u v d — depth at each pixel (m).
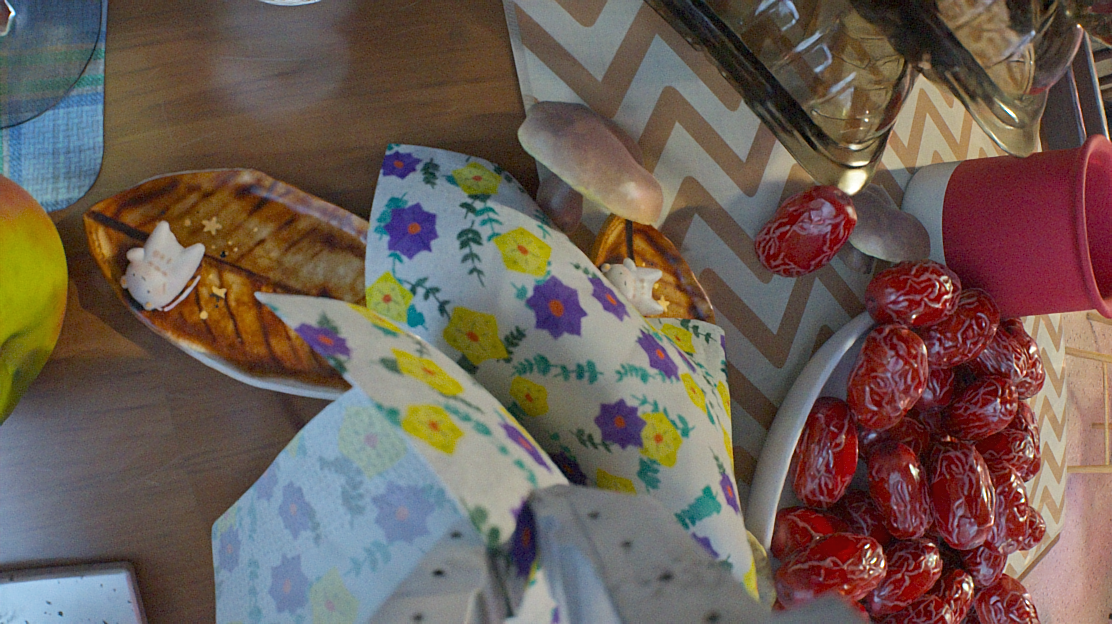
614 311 0.181
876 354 0.221
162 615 0.170
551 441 0.189
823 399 0.248
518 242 0.180
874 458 0.245
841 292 0.287
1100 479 2.141
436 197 0.183
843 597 0.201
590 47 0.232
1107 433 1.697
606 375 0.171
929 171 0.301
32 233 0.121
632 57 0.240
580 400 0.174
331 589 0.136
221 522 0.174
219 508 0.180
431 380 0.125
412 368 0.126
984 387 0.240
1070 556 2.024
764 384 0.266
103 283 0.166
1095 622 2.202
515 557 0.093
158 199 0.169
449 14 0.211
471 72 0.215
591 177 0.181
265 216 0.183
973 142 0.347
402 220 0.180
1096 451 2.103
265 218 0.183
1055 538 0.418
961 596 0.247
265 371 0.182
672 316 0.241
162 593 0.171
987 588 0.259
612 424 0.172
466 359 0.183
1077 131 0.598
